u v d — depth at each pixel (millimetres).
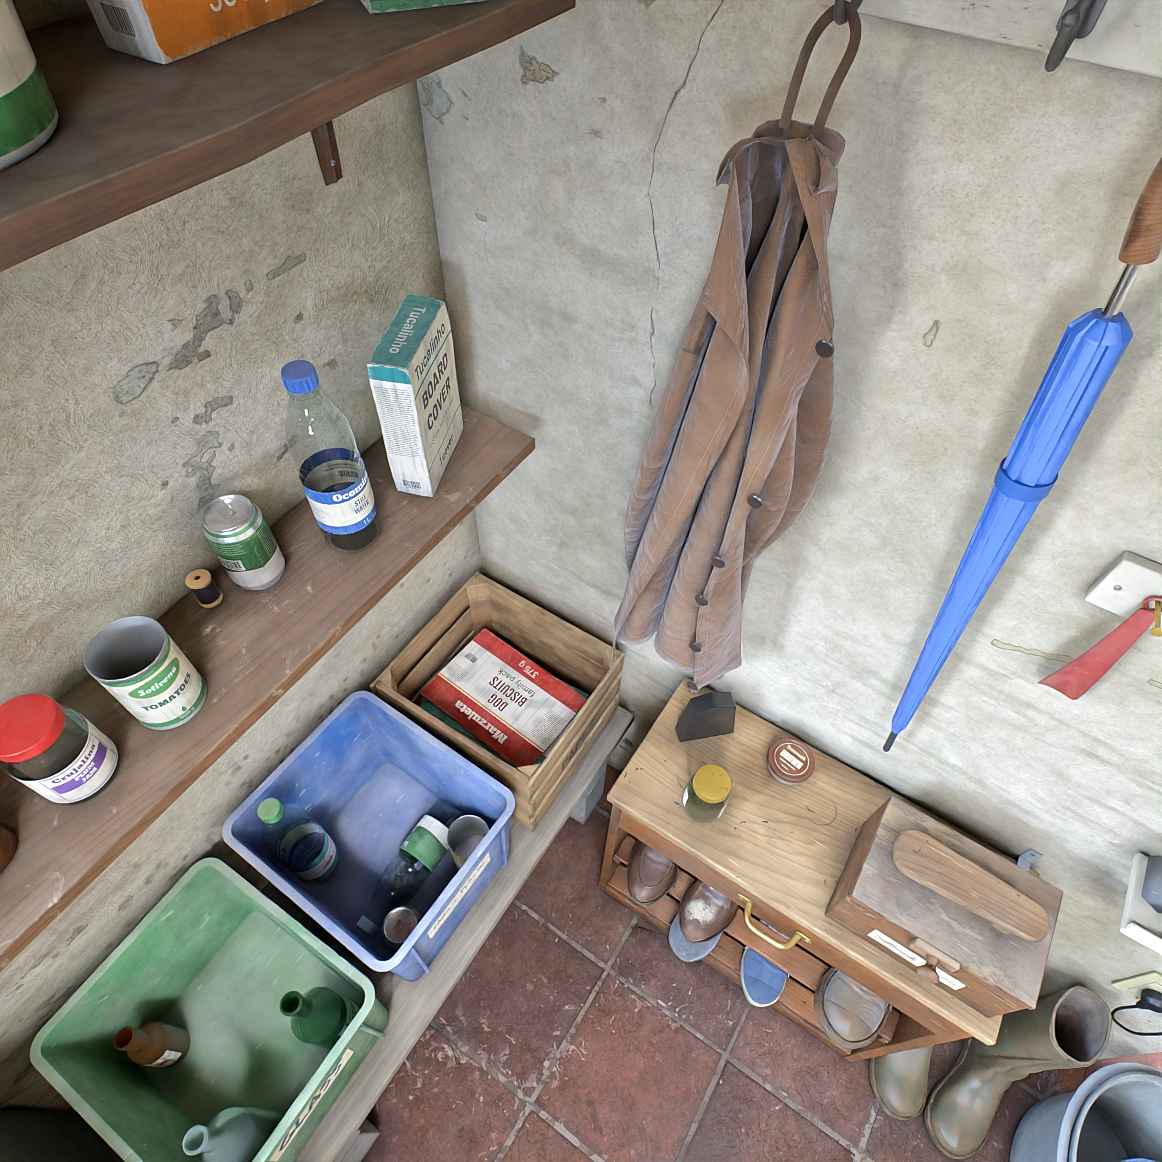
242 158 446
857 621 1021
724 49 632
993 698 974
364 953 1035
